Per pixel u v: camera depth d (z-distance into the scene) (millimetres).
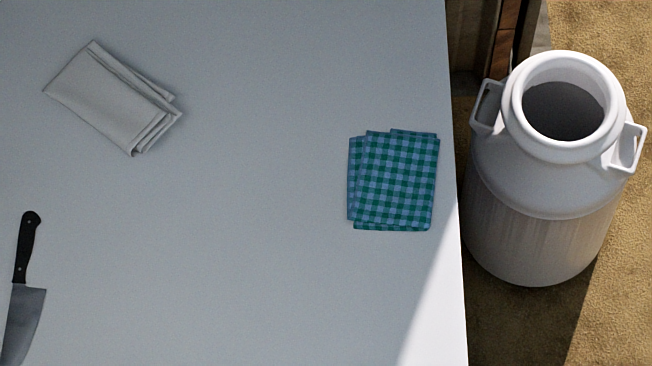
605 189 3379
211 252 2956
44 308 2917
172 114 2998
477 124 3391
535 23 3719
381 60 3100
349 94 3074
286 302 2919
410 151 3020
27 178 3012
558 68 3368
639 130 3391
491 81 3428
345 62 3099
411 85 3080
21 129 3050
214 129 3048
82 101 3024
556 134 3797
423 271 2940
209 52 3108
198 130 3047
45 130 3049
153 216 2983
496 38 3773
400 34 3121
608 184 3380
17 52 3110
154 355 2884
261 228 2973
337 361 2878
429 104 3065
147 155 3029
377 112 3059
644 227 3855
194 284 2933
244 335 2897
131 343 2892
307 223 2976
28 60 3104
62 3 3150
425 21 3131
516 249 3595
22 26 3131
